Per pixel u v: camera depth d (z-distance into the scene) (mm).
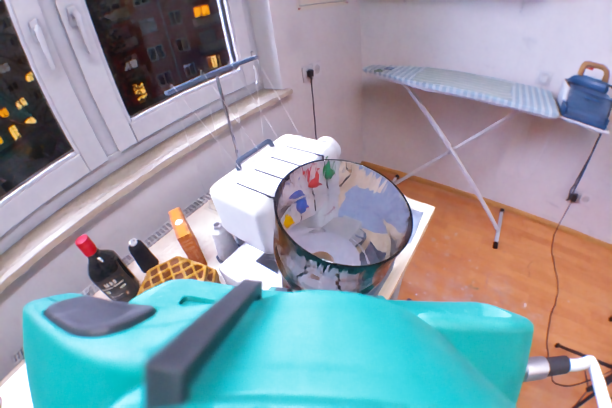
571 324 1055
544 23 975
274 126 1324
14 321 603
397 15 1440
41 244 633
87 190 819
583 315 1065
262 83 1315
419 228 749
